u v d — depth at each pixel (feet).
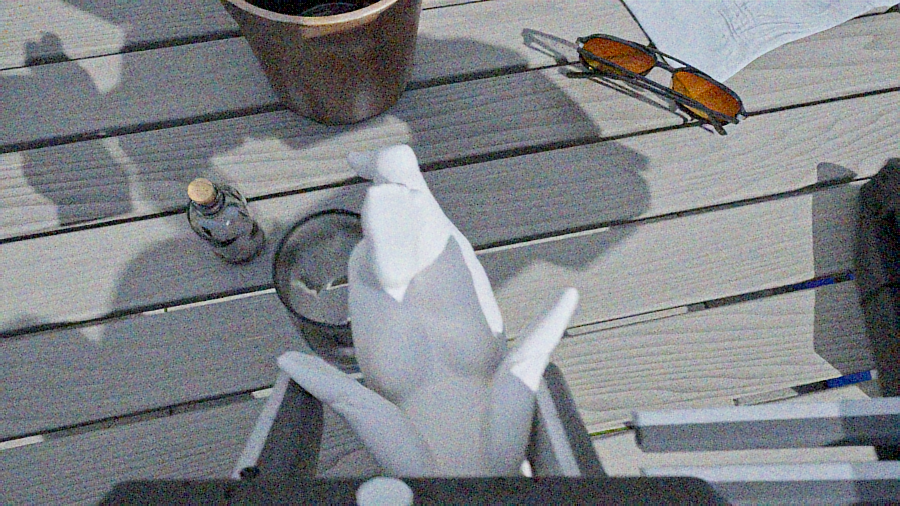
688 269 1.693
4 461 1.493
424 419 0.558
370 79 1.575
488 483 0.340
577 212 1.728
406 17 1.414
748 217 1.743
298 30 1.307
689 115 1.828
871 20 1.945
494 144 1.778
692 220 1.734
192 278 1.635
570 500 0.329
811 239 1.731
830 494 0.437
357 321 0.605
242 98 1.789
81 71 1.794
